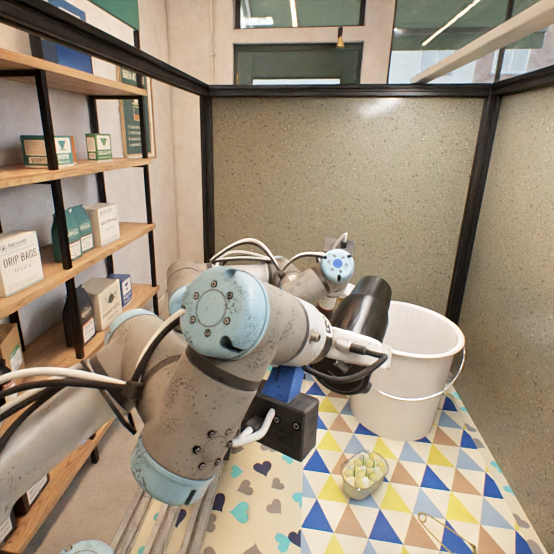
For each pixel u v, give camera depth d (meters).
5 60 1.047
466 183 0.990
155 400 0.262
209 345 0.230
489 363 0.886
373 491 0.759
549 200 0.698
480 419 0.914
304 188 1.062
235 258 0.753
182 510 0.716
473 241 1.002
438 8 3.698
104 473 1.621
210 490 0.725
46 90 1.221
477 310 0.961
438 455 0.848
